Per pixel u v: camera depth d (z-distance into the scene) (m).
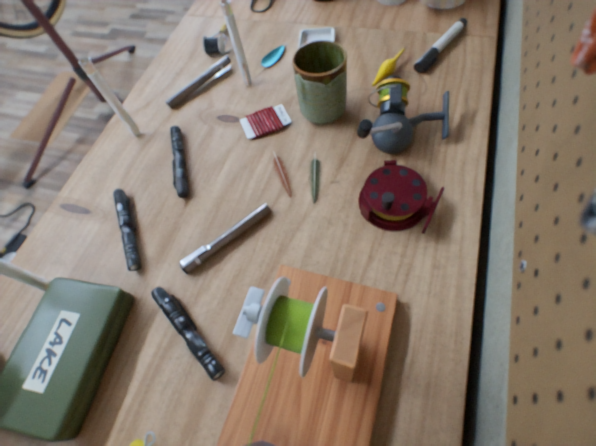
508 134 0.436
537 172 0.257
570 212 0.198
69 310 0.389
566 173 0.213
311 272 0.393
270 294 0.248
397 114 0.461
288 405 0.332
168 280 0.430
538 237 0.232
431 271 0.394
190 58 0.633
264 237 0.441
